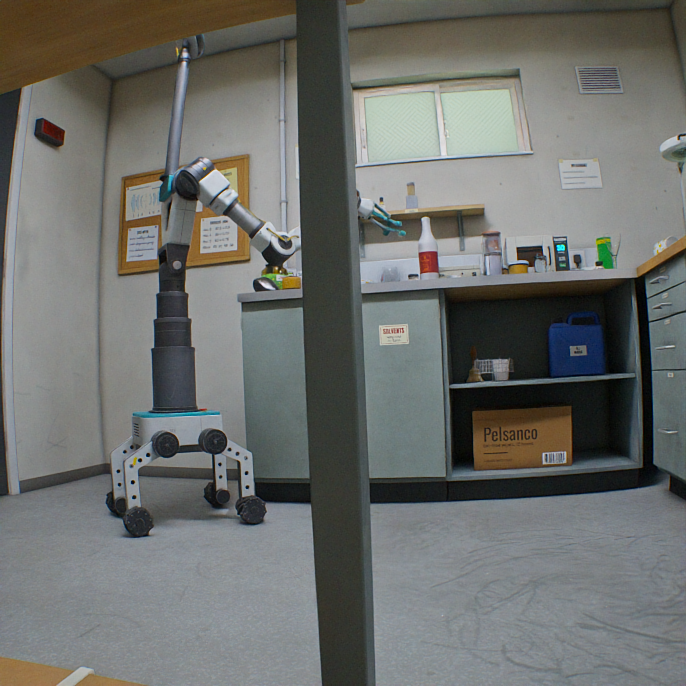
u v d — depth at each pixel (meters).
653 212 2.593
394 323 2.273
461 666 0.869
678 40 2.572
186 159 3.140
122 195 3.195
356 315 0.345
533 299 2.661
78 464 2.885
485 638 0.971
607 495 2.037
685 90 2.580
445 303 2.354
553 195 2.708
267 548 1.684
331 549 0.330
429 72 2.880
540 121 2.742
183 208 2.071
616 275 2.079
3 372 2.397
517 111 2.893
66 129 2.867
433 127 2.959
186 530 1.895
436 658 0.909
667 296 1.778
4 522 1.842
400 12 2.821
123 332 3.149
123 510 2.040
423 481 2.226
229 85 3.120
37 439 2.577
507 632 0.985
